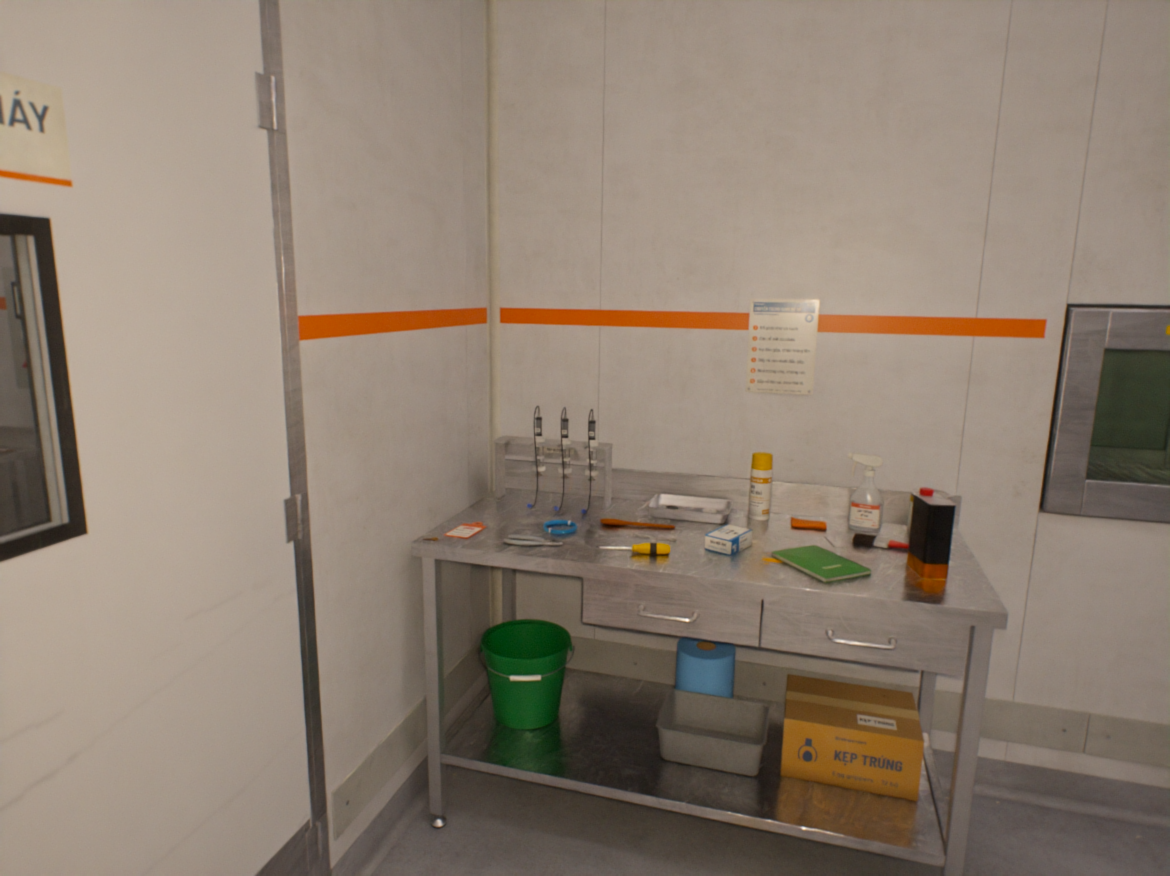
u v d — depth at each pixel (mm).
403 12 1995
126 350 1250
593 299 2552
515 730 2340
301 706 1767
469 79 2386
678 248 2440
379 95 1915
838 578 1853
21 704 1119
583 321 2574
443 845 2199
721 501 2428
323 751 1871
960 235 2203
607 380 2589
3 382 3400
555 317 2600
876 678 2511
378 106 1914
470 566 2651
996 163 2144
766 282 2382
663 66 2352
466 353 2505
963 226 2197
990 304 2213
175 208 1325
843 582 1840
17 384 3188
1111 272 2113
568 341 2604
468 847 2193
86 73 1149
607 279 2525
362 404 1938
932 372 2292
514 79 2492
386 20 1922
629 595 1943
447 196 2300
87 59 1149
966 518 2340
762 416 2462
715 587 1860
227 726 1537
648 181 2429
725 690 2408
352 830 2032
